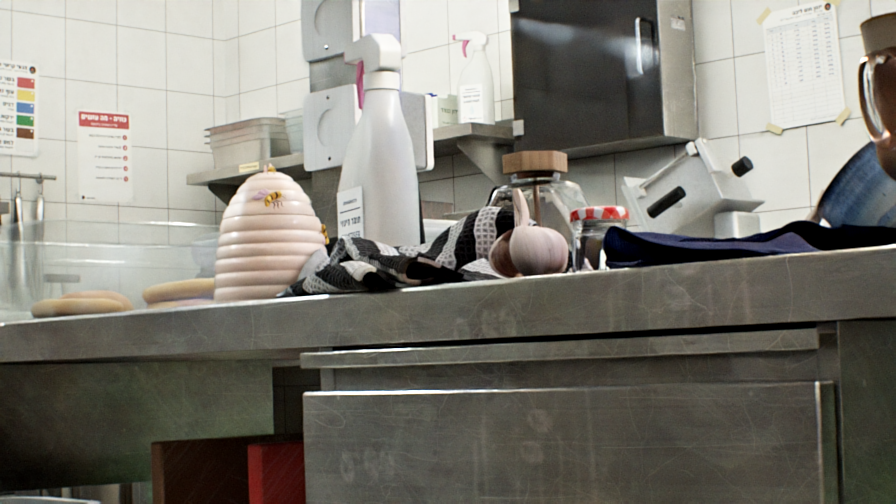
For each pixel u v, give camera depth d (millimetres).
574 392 1019
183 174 5249
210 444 1579
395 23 1689
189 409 1915
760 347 921
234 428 1963
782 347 910
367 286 1148
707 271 949
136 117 5125
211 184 5073
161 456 1535
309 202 1389
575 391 1018
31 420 1753
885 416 943
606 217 1164
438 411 1104
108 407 1830
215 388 1946
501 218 1316
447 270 1145
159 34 5214
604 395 1002
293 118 5140
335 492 1178
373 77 1538
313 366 1199
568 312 1024
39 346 1479
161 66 5212
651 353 976
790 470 904
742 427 928
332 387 1216
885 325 950
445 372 1134
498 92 4506
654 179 3313
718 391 941
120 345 1382
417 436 1118
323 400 1190
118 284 5030
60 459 1777
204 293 1696
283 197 1364
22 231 4703
